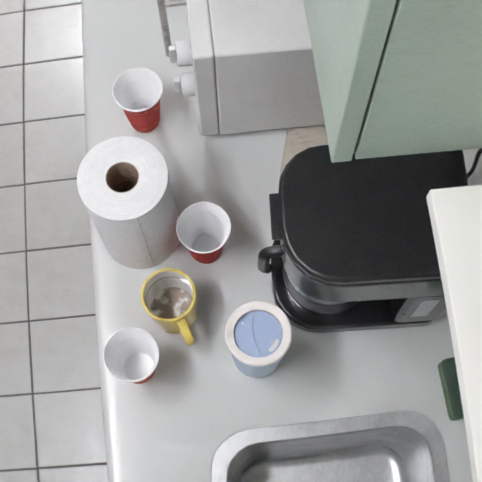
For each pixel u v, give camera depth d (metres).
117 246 1.237
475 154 1.322
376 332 1.297
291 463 1.388
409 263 0.998
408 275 0.995
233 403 1.267
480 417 0.664
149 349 1.252
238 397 1.270
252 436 1.249
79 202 2.340
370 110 0.660
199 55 1.150
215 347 1.295
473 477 0.661
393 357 1.284
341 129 0.691
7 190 2.356
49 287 2.264
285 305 1.276
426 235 1.008
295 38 1.154
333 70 0.683
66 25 2.524
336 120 0.700
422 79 0.616
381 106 0.654
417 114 0.674
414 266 0.997
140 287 1.327
